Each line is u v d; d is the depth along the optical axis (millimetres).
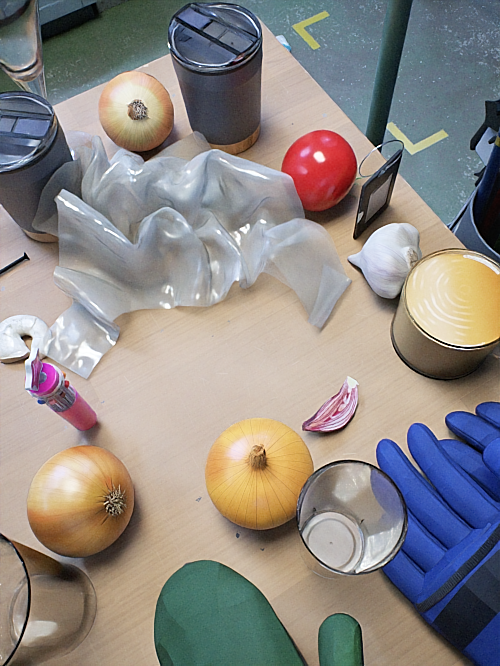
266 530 462
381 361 517
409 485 421
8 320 532
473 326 453
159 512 472
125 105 571
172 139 635
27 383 383
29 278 570
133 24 1833
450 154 1563
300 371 517
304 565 450
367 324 532
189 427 500
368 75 1696
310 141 538
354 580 444
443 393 502
